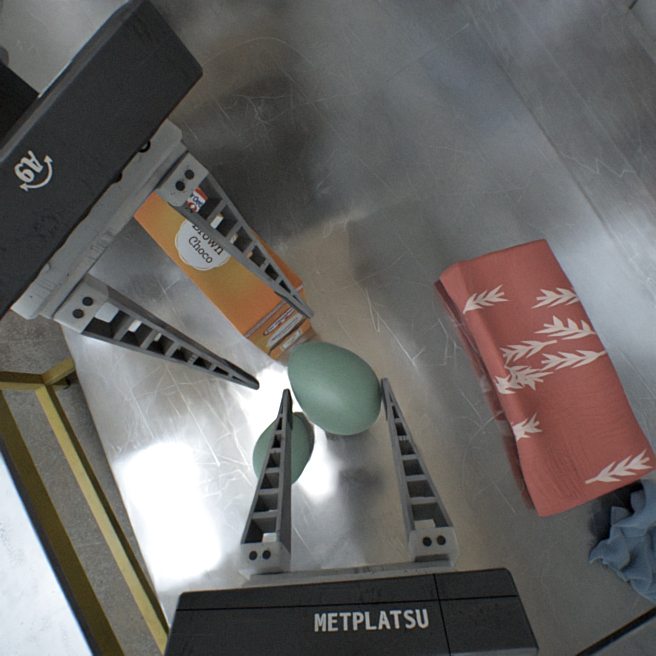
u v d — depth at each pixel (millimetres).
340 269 476
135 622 1205
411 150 506
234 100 522
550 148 506
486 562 414
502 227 486
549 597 407
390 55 534
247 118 516
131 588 1099
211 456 436
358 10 548
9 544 488
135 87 117
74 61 115
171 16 548
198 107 520
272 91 524
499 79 526
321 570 196
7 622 470
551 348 434
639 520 392
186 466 435
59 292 175
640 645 397
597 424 420
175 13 549
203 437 440
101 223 163
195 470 434
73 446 1174
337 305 468
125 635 1198
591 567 413
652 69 357
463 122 514
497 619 123
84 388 451
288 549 214
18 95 139
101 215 162
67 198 117
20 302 157
